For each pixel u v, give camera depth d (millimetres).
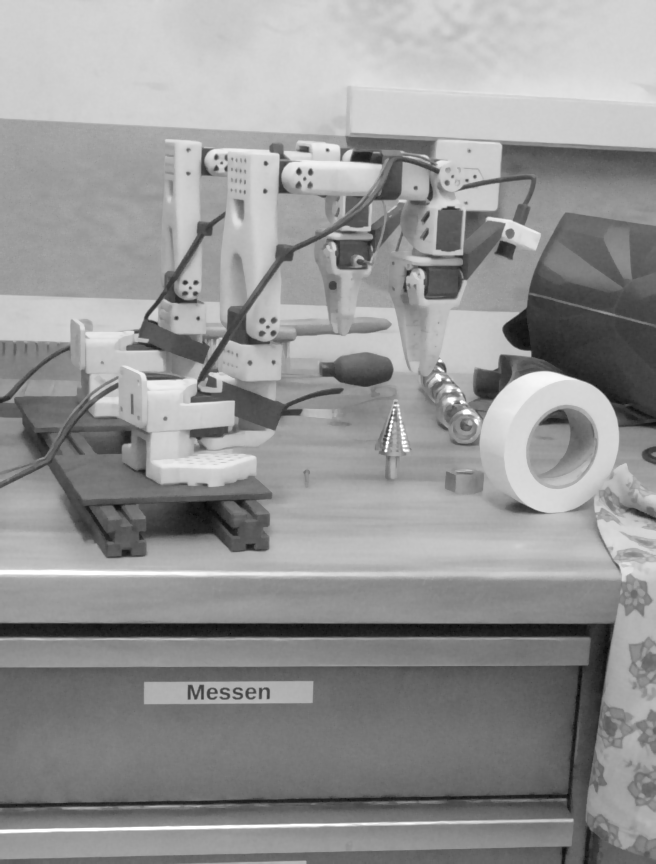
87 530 1195
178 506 1281
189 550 1157
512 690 1225
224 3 1857
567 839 1233
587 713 1240
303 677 1195
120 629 1143
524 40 1921
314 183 1194
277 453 1497
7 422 1571
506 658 1179
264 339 1210
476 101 1895
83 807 1200
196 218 1424
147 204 1911
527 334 1892
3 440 1489
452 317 2010
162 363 1465
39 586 1091
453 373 2018
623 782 1192
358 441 1571
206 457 1223
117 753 1190
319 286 1973
